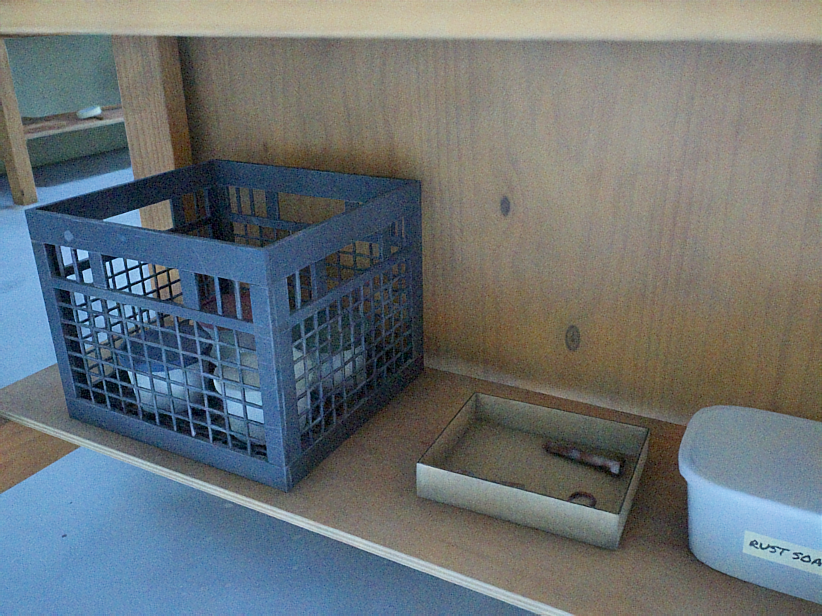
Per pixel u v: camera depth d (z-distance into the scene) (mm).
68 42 3654
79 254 2355
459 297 994
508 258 940
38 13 337
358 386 870
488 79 873
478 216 940
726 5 208
